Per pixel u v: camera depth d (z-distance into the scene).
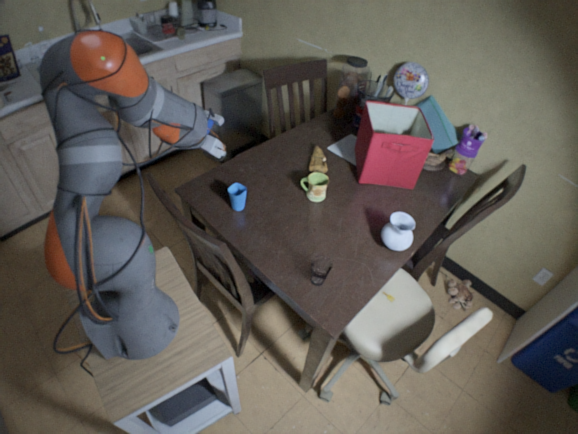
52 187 2.083
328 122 1.929
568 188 1.404
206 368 0.915
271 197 1.468
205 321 1.016
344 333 1.295
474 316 1.025
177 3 2.614
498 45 1.355
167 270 1.134
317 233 1.343
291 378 1.651
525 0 1.184
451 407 1.565
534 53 1.261
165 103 0.876
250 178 1.546
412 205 1.492
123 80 0.671
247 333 1.591
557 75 1.234
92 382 1.536
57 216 0.651
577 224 1.436
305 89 2.346
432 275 2.048
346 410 1.551
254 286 1.499
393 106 1.563
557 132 1.338
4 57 1.740
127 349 0.884
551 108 1.313
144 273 0.735
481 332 1.870
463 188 1.603
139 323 0.843
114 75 0.646
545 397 1.582
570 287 1.423
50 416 1.385
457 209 1.923
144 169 2.692
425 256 1.525
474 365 1.726
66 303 1.823
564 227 1.493
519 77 1.355
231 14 2.498
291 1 2.047
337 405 1.566
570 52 1.155
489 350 1.789
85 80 0.632
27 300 1.801
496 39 1.348
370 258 1.273
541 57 1.248
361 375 1.678
